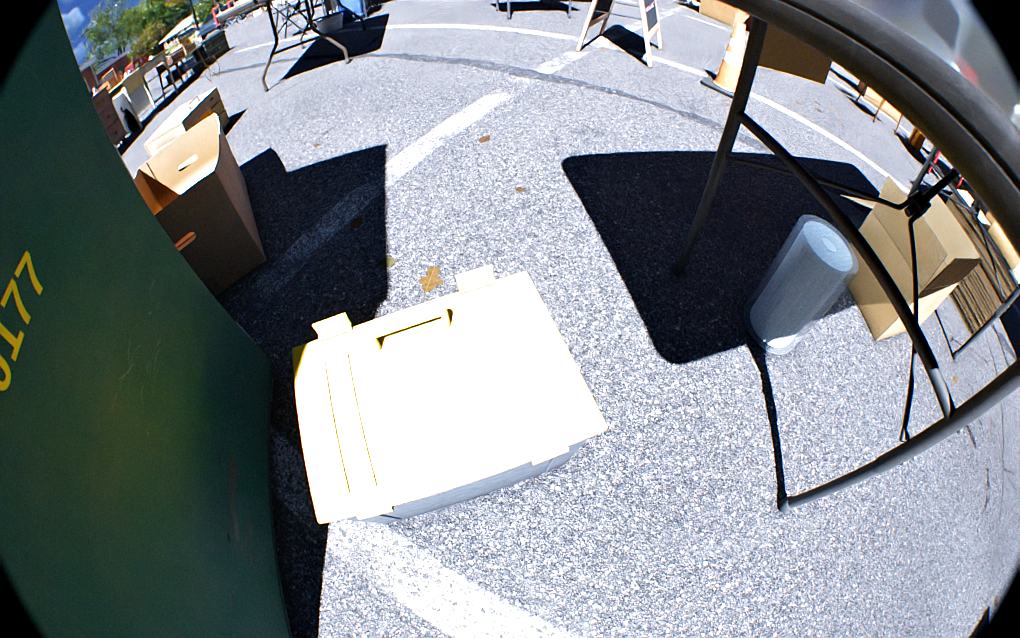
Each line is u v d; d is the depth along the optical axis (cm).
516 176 114.7
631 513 62.9
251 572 44.1
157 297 39.4
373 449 48.7
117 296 30.1
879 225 71.2
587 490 65.9
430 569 58.2
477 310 60.2
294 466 68.0
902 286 65.5
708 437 69.8
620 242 98.6
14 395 10.6
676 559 57.1
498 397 52.7
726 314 85.7
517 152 122.4
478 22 242.6
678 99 154.0
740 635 45.9
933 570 36.5
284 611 47.3
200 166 108.6
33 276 14.5
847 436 65.5
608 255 96.1
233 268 92.4
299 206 112.8
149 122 251.1
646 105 146.9
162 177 97.6
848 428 66.6
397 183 115.2
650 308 87.1
